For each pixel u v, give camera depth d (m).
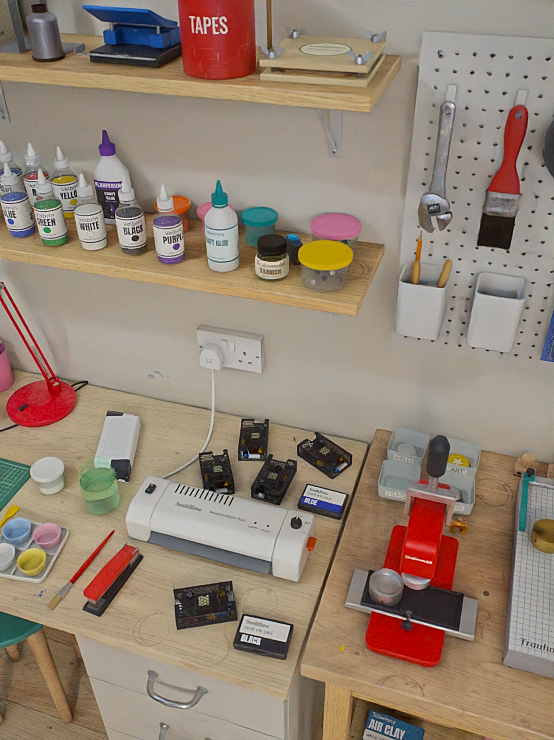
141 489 1.358
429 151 1.137
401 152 1.179
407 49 1.083
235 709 1.253
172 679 1.262
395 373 1.449
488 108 1.071
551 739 1.022
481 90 1.060
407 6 1.048
